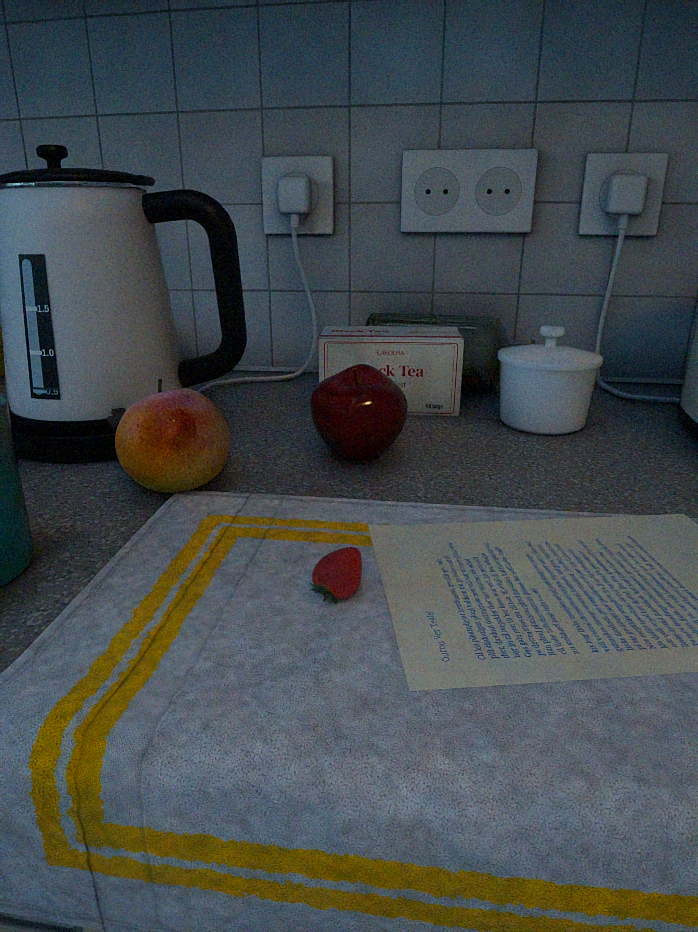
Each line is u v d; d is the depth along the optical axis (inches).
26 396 19.72
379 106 26.54
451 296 29.02
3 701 9.59
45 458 19.70
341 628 11.59
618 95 25.13
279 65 26.49
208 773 8.61
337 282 29.53
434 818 8.16
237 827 8.60
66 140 28.86
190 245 29.86
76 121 28.49
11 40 27.57
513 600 12.38
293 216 27.63
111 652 10.94
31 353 19.16
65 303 18.67
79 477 18.68
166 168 28.71
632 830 7.83
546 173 26.57
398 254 28.67
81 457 19.62
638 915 8.07
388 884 8.53
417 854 8.28
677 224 26.55
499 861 8.12
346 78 26.32
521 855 8.05
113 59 27.30
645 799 7.97
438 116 26.36
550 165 26.44
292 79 26.62
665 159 25.41
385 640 11.25
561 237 27.42
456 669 10.48
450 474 18.80
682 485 17.95
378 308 29.71
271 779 8.51
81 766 8.85
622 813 7.90
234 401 26.49
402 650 10.95
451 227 27.49
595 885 8.01
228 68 26.81
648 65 24.59
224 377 30.56
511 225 27.11
